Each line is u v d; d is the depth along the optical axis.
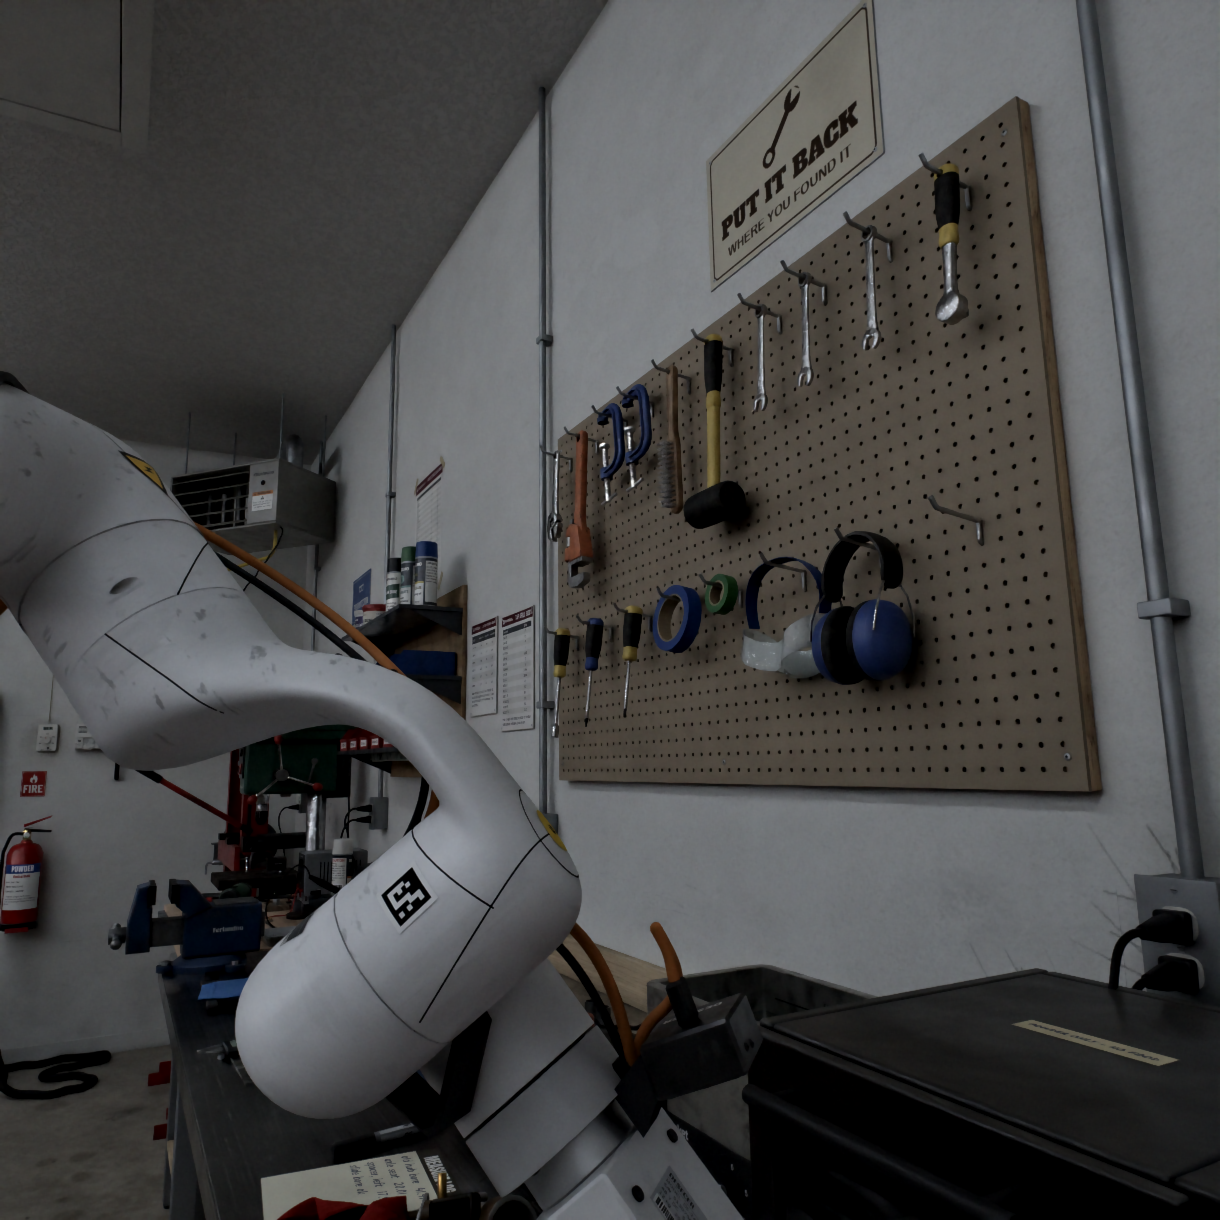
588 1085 0.389
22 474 0.348
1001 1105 0.487
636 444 1.767
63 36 2.147
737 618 1.434
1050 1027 0.624
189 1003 1.707
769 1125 0.619
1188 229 0.873
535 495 2.259
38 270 3.169
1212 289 0.849
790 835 1.322
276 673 0.361
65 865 4.371
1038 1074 0.533
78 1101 3.709
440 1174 0.786
